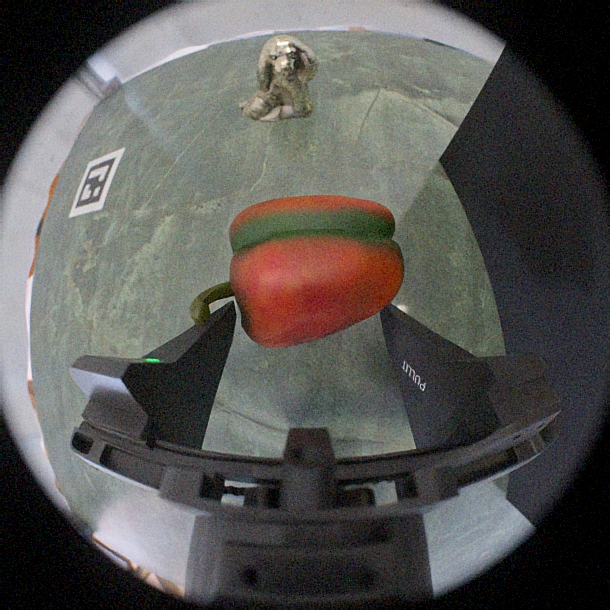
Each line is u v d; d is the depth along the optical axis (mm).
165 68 213
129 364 52
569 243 68
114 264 179
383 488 143
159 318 169
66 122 194
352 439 149
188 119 189
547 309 94
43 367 183
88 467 165
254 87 186
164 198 180
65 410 174
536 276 99
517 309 124
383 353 153
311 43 190
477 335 148
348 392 153
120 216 184
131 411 56
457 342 149
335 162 169
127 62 187
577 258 65
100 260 182
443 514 133
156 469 52
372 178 165
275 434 154
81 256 186
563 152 51
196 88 195
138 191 185
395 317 106
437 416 73
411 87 172
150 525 152
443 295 153
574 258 67
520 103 60
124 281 176
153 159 187
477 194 133
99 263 182
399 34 404
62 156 209
